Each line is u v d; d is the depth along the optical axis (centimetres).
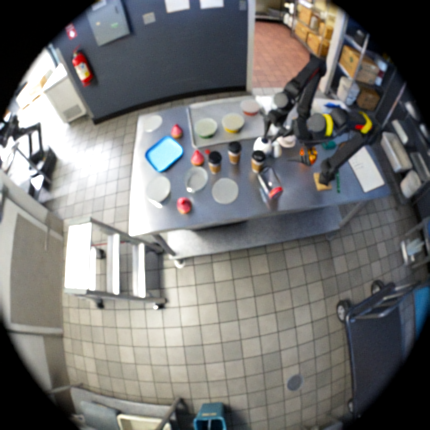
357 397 95.8
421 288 124.8
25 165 250.1
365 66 151.7
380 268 158.6
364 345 112.6
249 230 157.0
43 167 210.3
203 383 140.6
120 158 222.4
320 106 107.2
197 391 138.0
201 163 100.9
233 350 149.6
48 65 343.5
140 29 148.6
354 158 100.4
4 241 99.2
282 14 332.0
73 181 219.1
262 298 162.7
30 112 327.7
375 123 57.2
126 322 161.3
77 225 112.0
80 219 111.1
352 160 100.0
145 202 99.0
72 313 164.1
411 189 151.7
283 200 94.6
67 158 235.4
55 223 183.2
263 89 248.9
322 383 129.4
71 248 107.0
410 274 149.7
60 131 262.4
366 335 115.3
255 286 166.5
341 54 174.3
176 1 126.3
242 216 93.3
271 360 143.8
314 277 164.4
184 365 147.0
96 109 228.0
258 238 154.4
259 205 94.5
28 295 118.8
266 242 153.0
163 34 161.4
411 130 150.4
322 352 140.5
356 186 94.8
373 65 145.8
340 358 135.4
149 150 108.5
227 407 130.9
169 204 97.6
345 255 167.8
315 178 96.3
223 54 195.9
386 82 166.3
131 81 207.3
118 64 180.4
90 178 217.2
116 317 163.0
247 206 94.7
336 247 171.3
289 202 94.0
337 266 165.3
